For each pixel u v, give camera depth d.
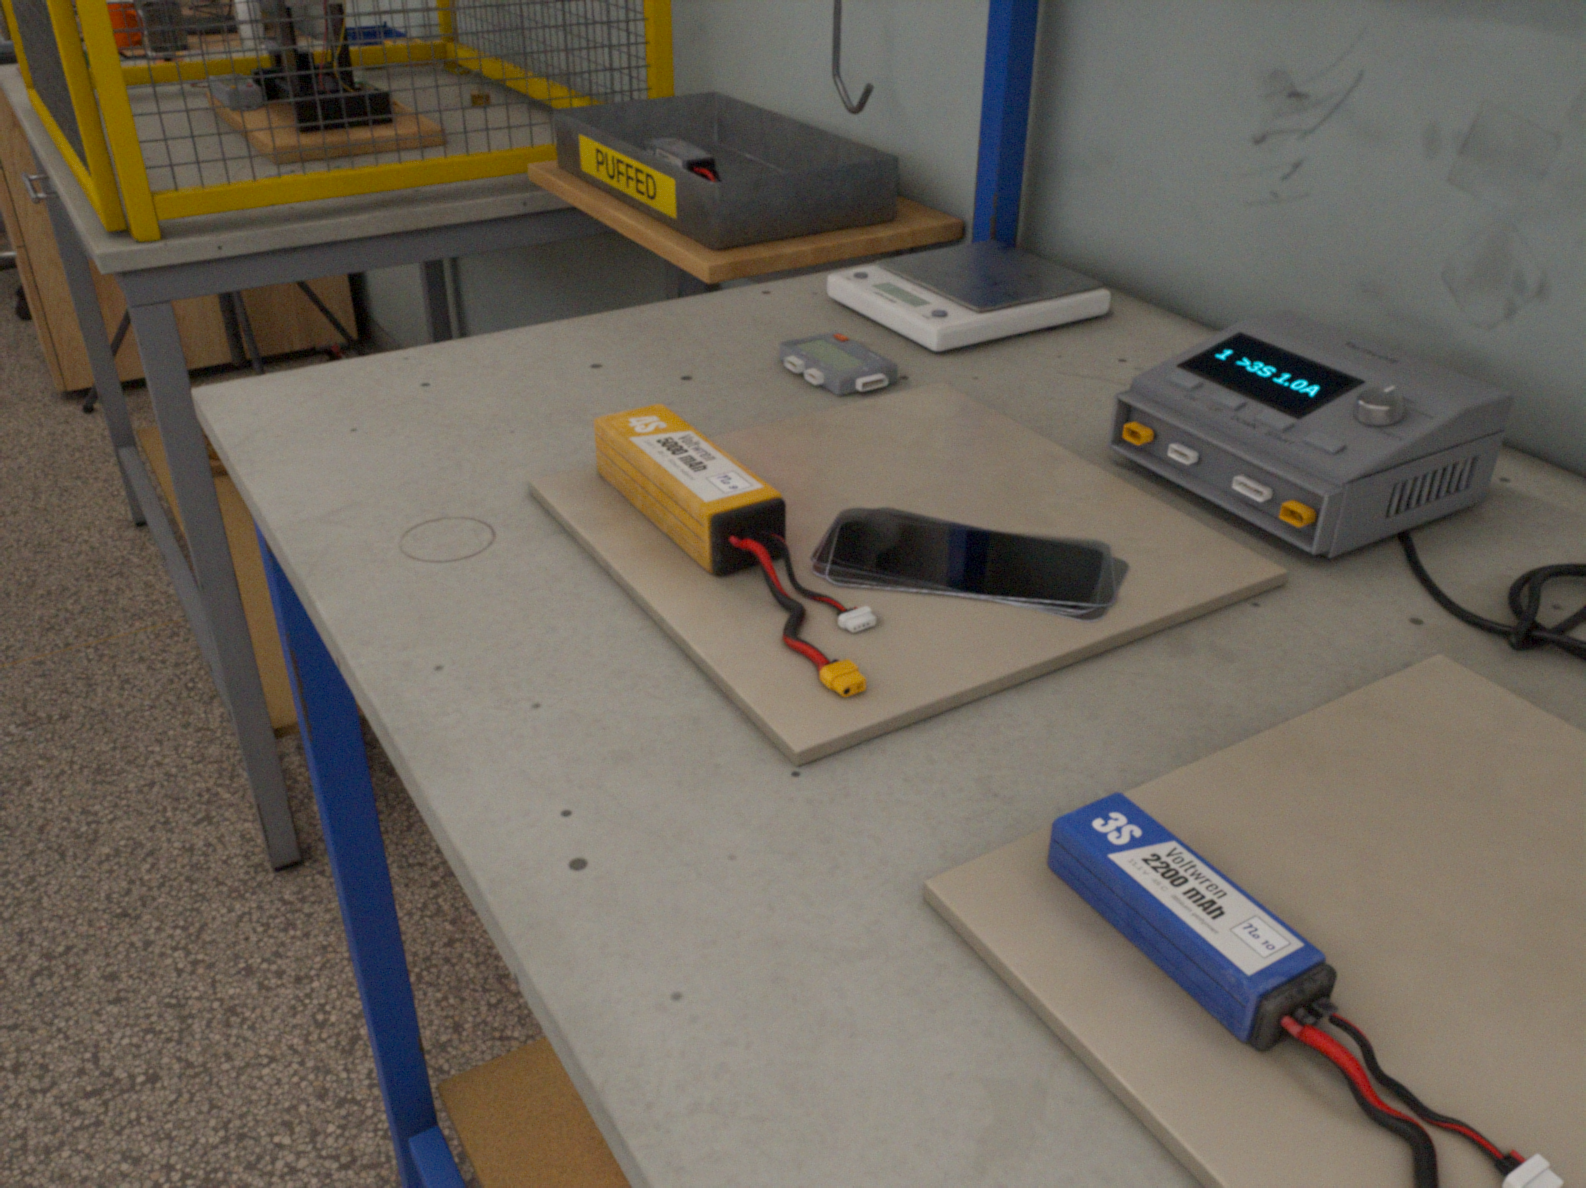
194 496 1.525
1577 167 0.796
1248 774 0.556
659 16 1.560
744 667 0.621
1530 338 0.848
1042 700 0.615
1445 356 0.902
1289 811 0.536
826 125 1.461
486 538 0.744
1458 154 0.857
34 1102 1.494
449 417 0.885
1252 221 1.008
